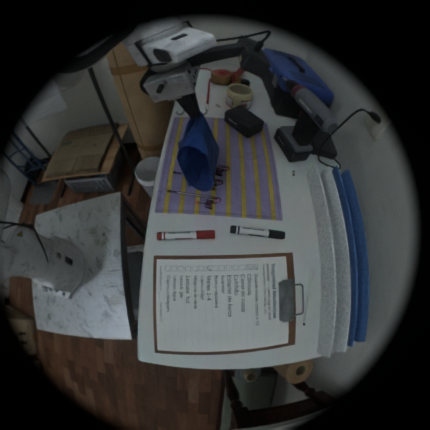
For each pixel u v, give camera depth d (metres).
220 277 0.428
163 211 0.479
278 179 0.512
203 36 0.137
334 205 0.437
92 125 1.154
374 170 0.378
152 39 0.139
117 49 0.422
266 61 0.158
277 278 0.426
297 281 0.427
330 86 0.493
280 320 0.393
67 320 0.423
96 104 0.966
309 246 0.453
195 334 0.388
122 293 0.457
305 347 0.372
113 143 1.086
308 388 0.461
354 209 0.436
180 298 0.413
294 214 0.480
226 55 0.186
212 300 0.412
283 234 0.439
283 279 0.425
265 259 0.440
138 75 0.578
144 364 0.972
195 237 0.445
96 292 0.455
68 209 0.531
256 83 0.686
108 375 0.923
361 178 0.449
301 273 0.432
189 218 0.475
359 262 0.401
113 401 0.845
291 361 0.363
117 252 0.490
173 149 0.541
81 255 0.480
